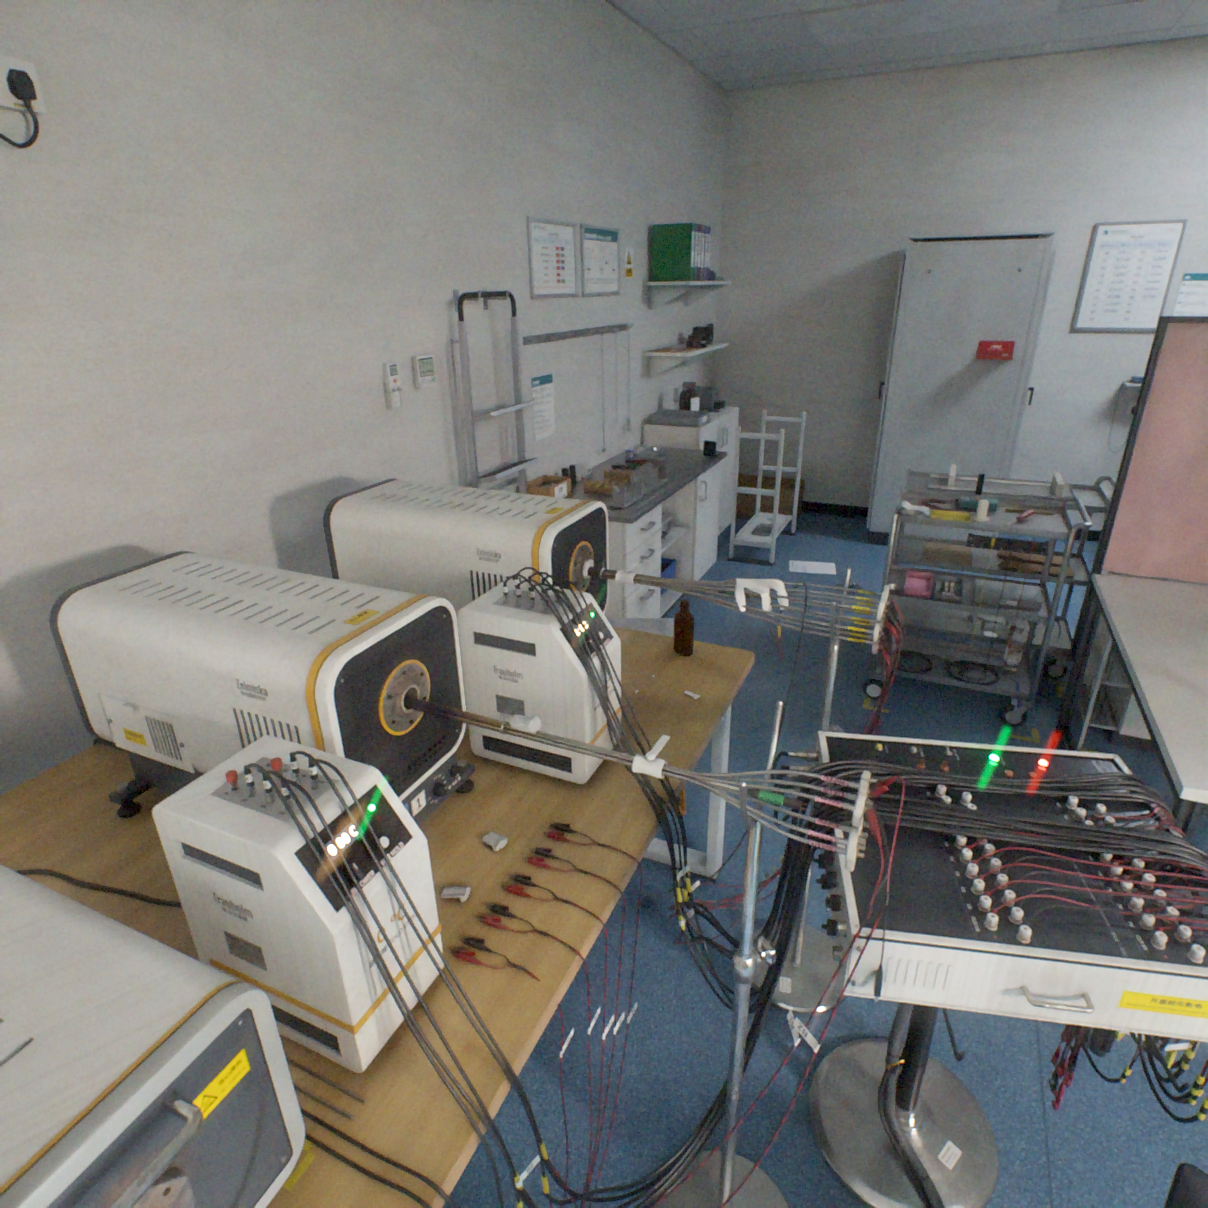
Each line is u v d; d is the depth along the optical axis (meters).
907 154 4.935
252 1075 0.742
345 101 2.222
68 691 1.749
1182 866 1.011
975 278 4.474
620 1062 1.805
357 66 2.243
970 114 4.722
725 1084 1.322
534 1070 1.789
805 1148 1.621
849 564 4.947
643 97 4.052
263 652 1.163
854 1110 1.652
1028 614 2.934
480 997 1.096
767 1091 1.736
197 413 1.940
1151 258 4.602
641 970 2.045
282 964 0.951
